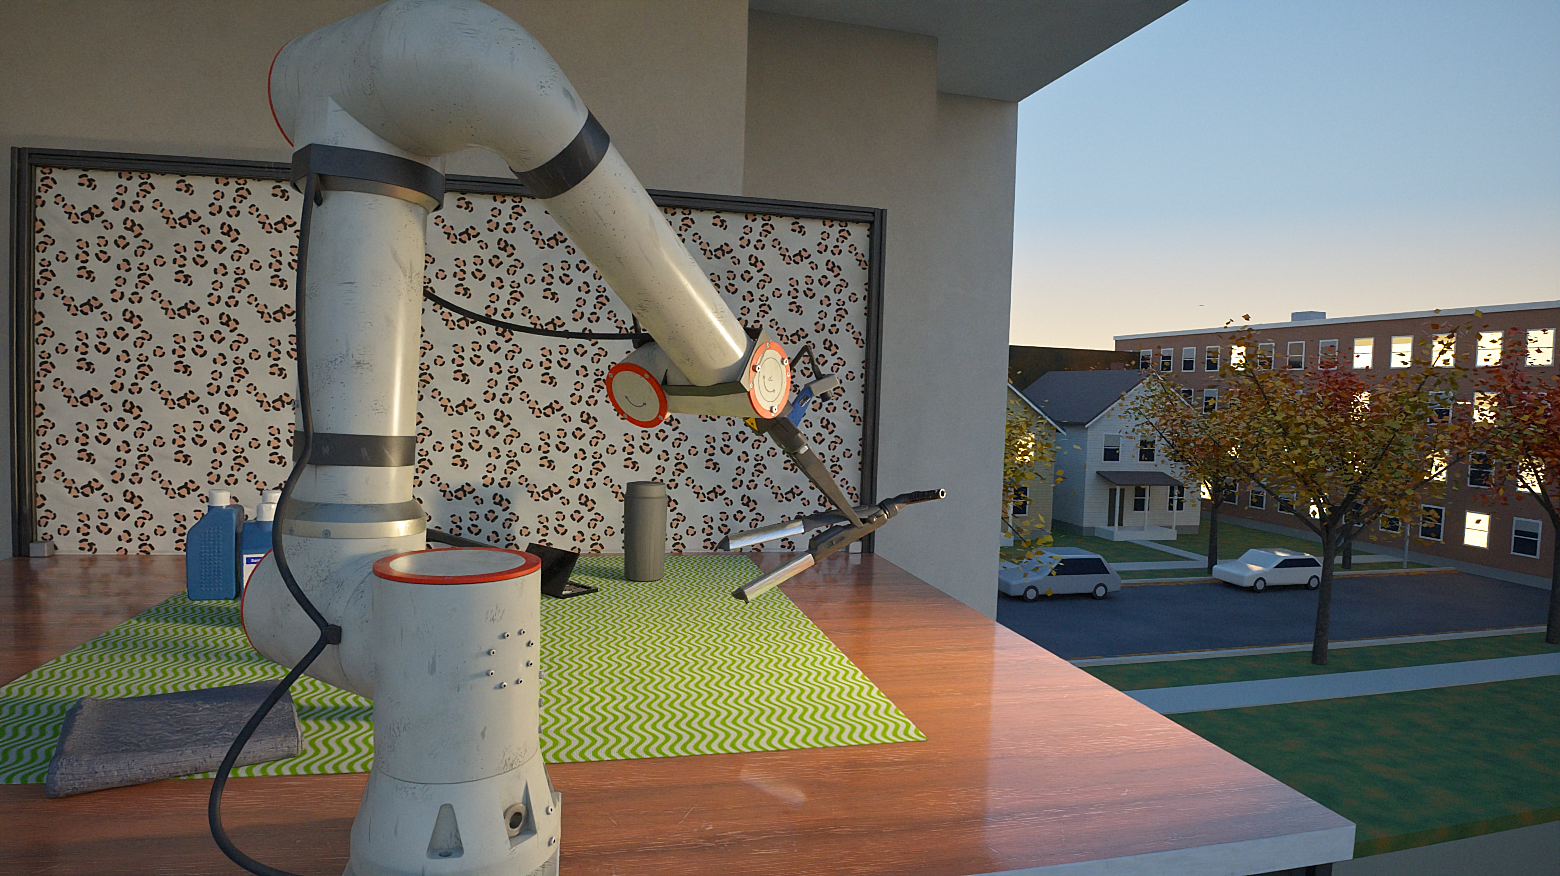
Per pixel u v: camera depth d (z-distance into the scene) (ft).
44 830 2.063
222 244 5.337
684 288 2.519
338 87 2.051
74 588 4.419
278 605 2.131
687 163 6.321
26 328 5.034
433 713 1.860
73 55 5.303
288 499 2.045
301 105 2.121
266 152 5.626
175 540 5.372
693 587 5.028
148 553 5.339
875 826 2.303
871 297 6.222
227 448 5.412
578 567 5.467
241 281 5.375
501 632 1.917
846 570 5.676
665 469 6.053
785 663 3.674
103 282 5.194
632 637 3.979
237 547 4.364
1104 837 2.267
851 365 6.314
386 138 2.105
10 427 5.037
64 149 5.020
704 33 6.296
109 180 5.168
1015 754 2.800
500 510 5.817
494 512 5.809
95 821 2.126
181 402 5.336
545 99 2.028
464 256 5.672
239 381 5.406
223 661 3.395
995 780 2.603
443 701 1.862
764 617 4.413
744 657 3.738
